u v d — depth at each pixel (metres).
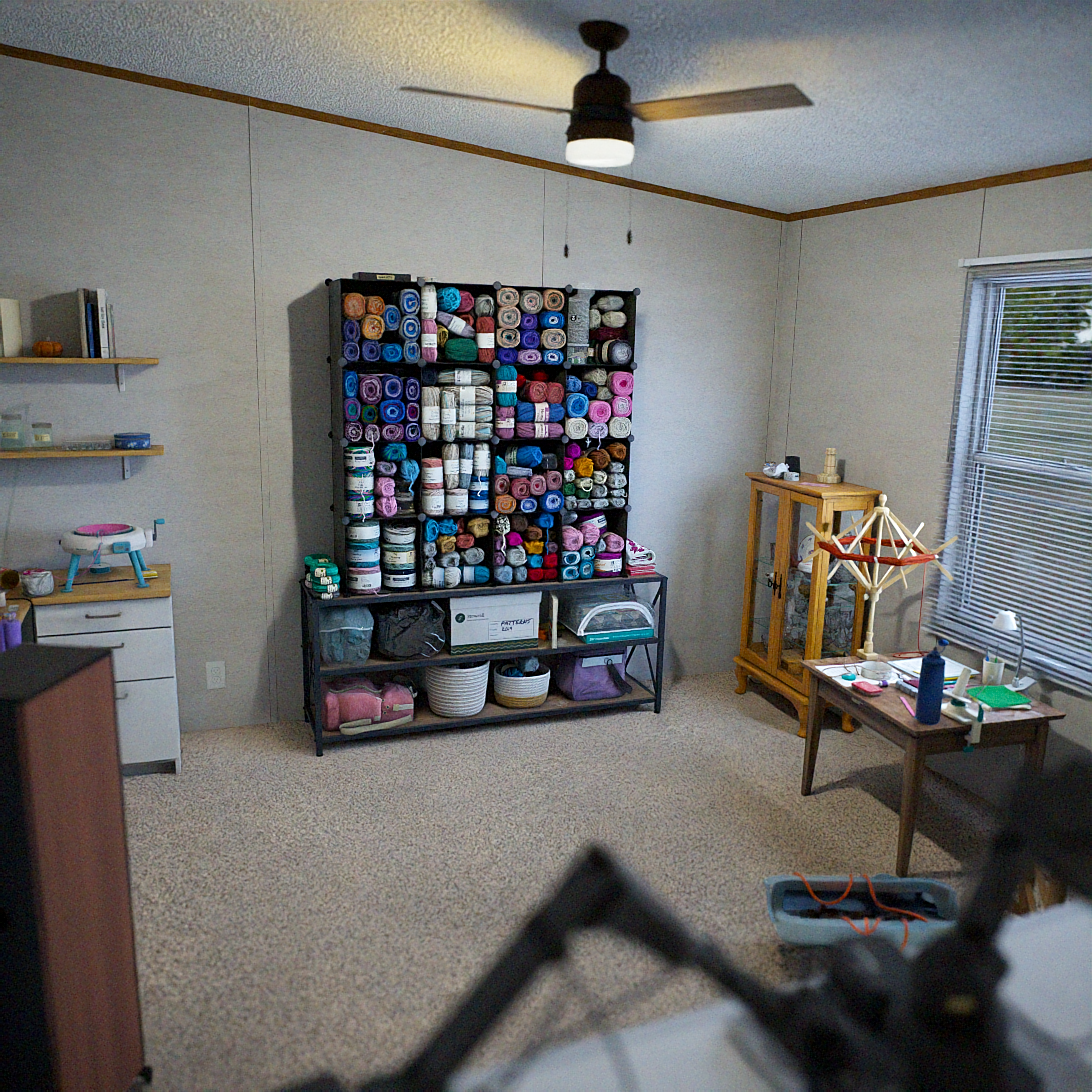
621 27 2.473
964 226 3.584
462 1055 0.789
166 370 3.768
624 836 3.310
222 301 3.791
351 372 3.671
